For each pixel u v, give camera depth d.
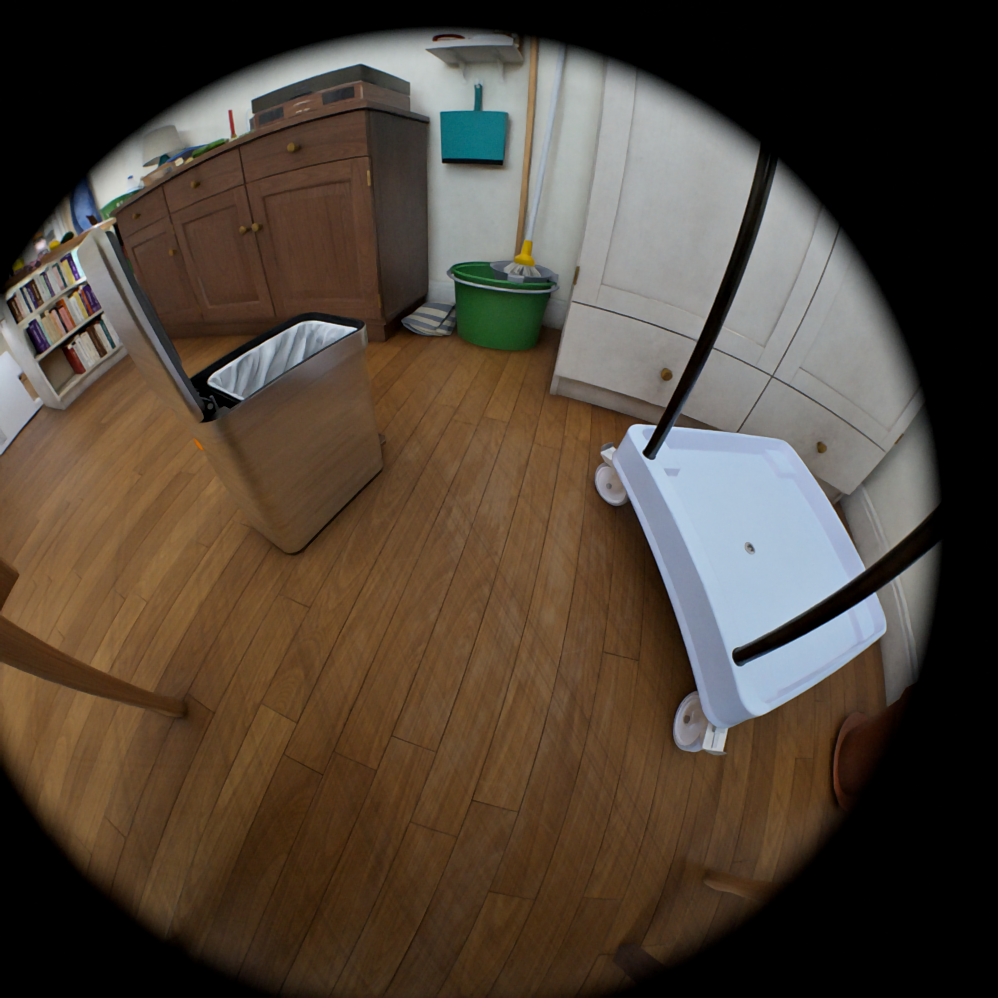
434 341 1.191
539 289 0.954
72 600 0.577
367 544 0.686
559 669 0.543
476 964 0.253
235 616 0.590
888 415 0.439
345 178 0.680
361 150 0.599
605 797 0.414
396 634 0.582
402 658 0.558
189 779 0.407
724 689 0.335
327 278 0.988
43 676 0.212
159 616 0.578
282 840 0.372
